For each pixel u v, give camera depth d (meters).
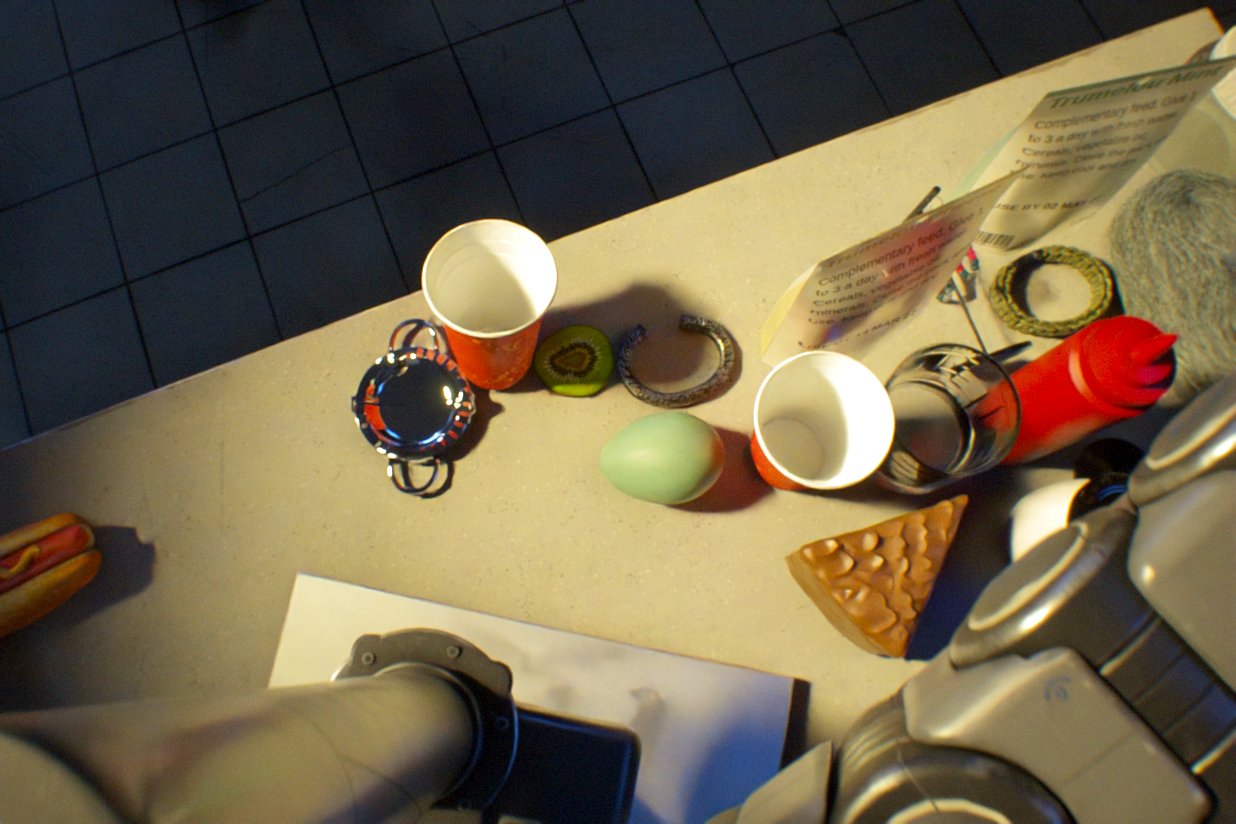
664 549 0.672
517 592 0.668
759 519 0.676
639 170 1.621
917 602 0.595
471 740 0.432
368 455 0.695
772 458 0.576
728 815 0.278
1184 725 0.201
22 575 0.634
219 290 1.587
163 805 0.111
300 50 1.699
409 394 0.696
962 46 1.666
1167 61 0.760
